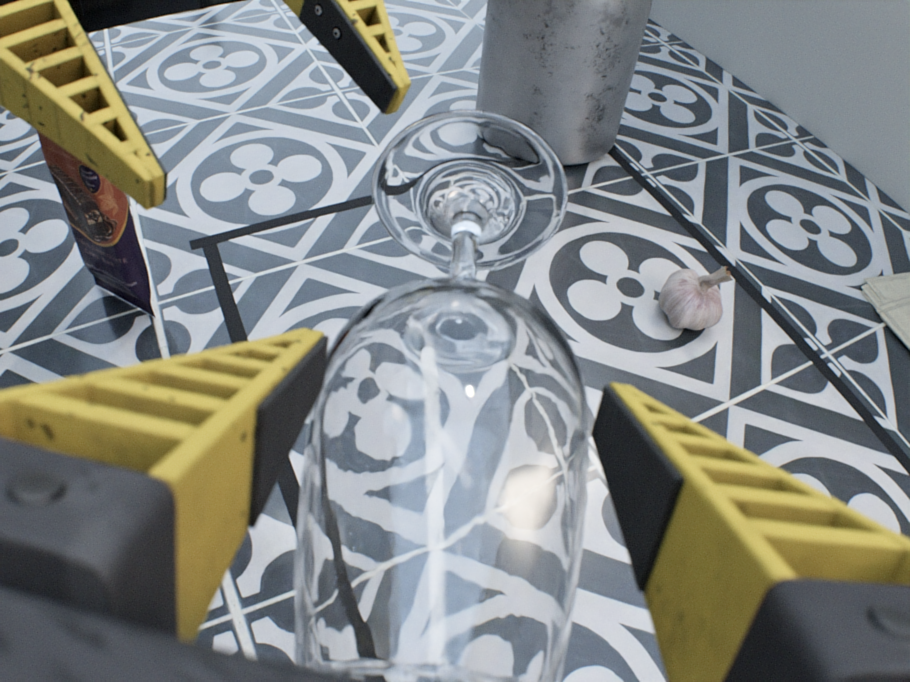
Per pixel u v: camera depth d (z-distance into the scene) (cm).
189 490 5.4
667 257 60.9
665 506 7.6
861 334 56.1
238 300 54.0
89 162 12.9
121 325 51.5
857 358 54.1
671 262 60.5
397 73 15.7
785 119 81.8
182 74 79.1
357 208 62.7
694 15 91.4
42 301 52.6
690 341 54.1
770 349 54.1
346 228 60.7
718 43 89.2
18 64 11.6
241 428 6.9
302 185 64.6
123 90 76.2
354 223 61.2
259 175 65.4
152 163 12.3
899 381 52.6
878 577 6.2
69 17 12.3
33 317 51.4
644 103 80.5
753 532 6.0
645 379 51.1
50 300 52.8
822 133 78.3
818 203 69.3
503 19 59.7
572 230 62.5
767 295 58.5
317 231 60.2
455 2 98.2
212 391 7.8
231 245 58.3
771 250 62.9
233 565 39.4
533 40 58.7
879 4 64.1
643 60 89.1
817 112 77.9
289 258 57.6
